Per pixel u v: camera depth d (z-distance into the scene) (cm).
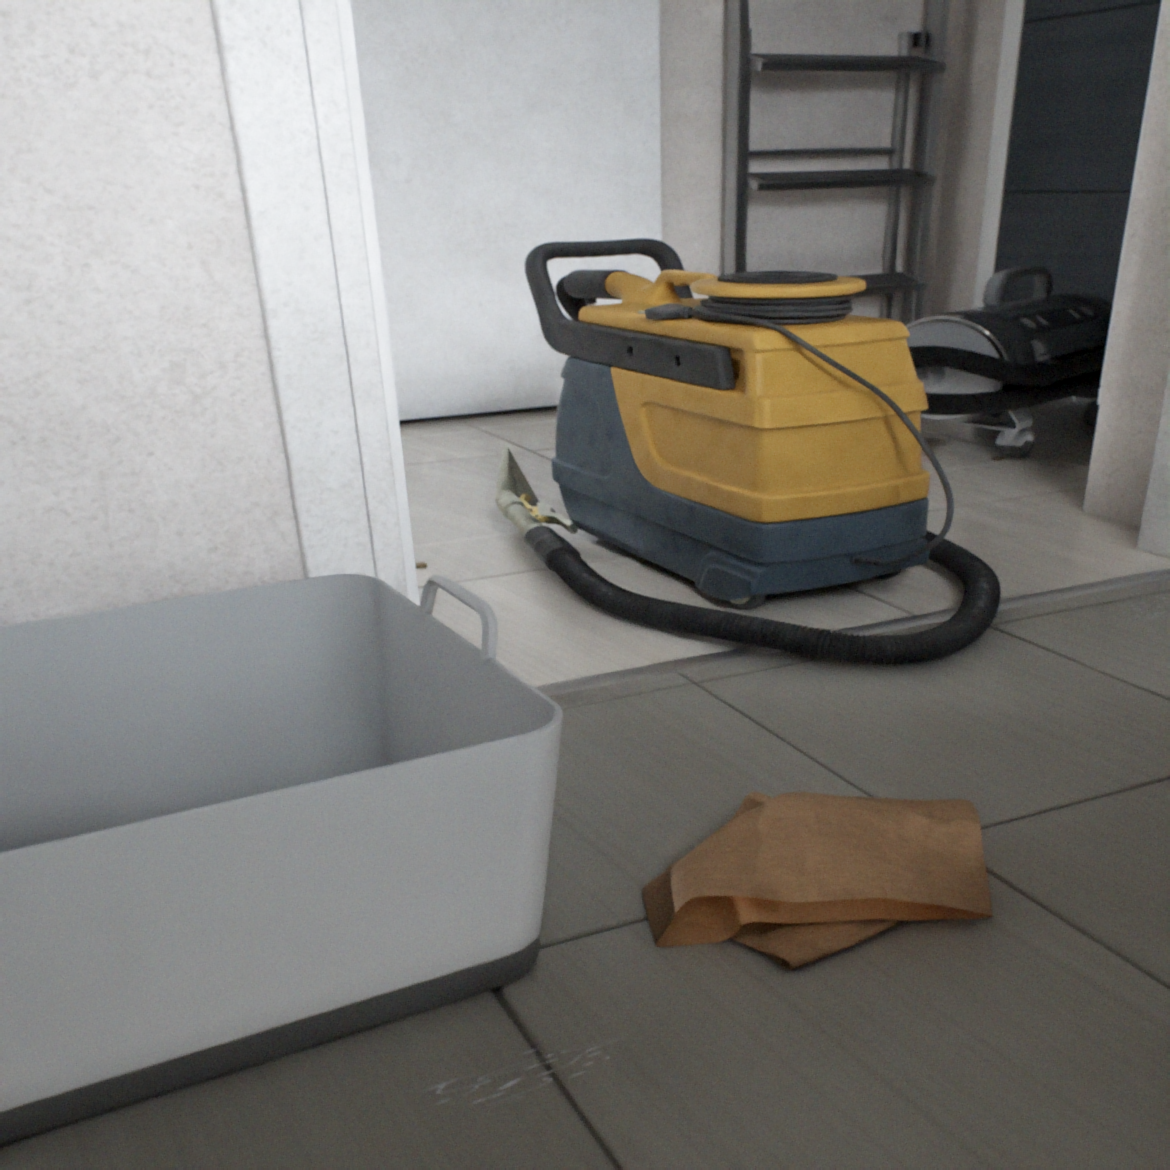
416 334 215.0
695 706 100.8
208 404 77.4
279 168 72.4
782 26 221.4
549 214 215.8
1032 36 219.0
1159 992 64.9
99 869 51.2
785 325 114.2
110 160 69.8
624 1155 54.9
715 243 233.4
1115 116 207.8
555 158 212.3
